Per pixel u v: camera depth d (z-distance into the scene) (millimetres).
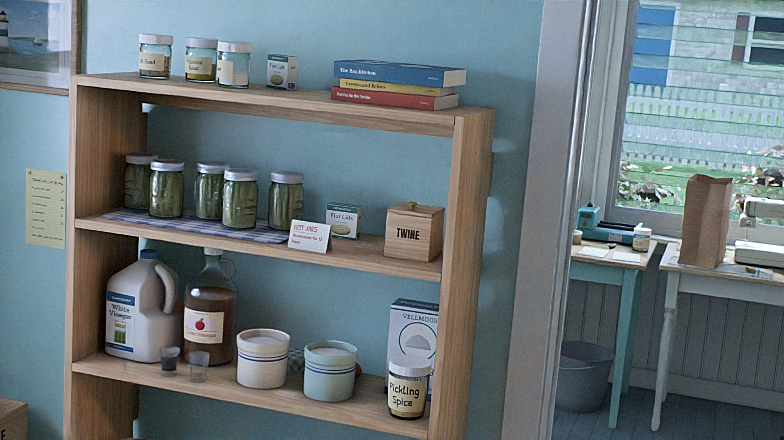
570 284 5228
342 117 2469
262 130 2576
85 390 2557
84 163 2431
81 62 2697
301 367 2548
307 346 2397
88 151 2440
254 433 2717
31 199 2805
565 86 2324
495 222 2437
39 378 2891
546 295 2411
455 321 2262
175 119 2642
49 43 2696
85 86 2397
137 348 2516
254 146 2589
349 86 2236
